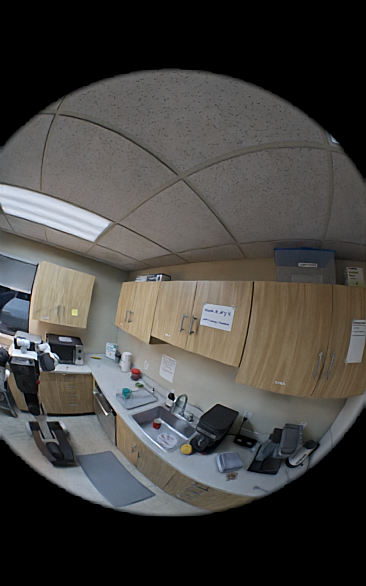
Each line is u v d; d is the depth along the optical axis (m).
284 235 0.585
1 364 0.329
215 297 0.858
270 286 0.628
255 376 0.566
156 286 1.292
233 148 0.243
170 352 1.416
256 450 0.404
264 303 0.637
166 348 1.467
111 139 0.240
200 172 0.391
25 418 0.459
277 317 0.571
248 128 0.142
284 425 0.413
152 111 0.139
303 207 0.335
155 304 1.248
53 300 1.324
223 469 0.282
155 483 0.355
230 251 1.000
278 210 0.438
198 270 1.395
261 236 0.688
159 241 1.086
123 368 1.690
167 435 0.771
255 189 0.387
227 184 0.416
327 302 0.376
